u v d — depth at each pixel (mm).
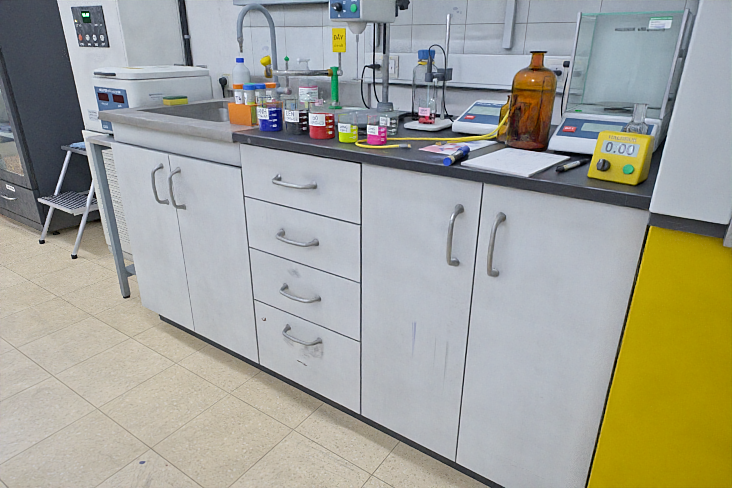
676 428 891
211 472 1392
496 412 1173
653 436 920
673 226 756
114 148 1790
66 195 2914
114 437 1513
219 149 1485
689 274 801
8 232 3098
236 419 1585
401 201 1140
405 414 1353
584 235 925
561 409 1070
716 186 684
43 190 2918
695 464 892
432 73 1381
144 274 1959
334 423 1571
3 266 2639
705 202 697
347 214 1247
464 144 1222
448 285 1138
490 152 1140
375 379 1379
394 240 1187
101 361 1867
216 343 1941
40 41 2740
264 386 1736
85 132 2523
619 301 927
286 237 1407
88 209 2740
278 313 1540
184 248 1732
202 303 1778
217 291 1698
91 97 2419
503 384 1136
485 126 1304
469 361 1171
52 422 1572
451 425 1268
